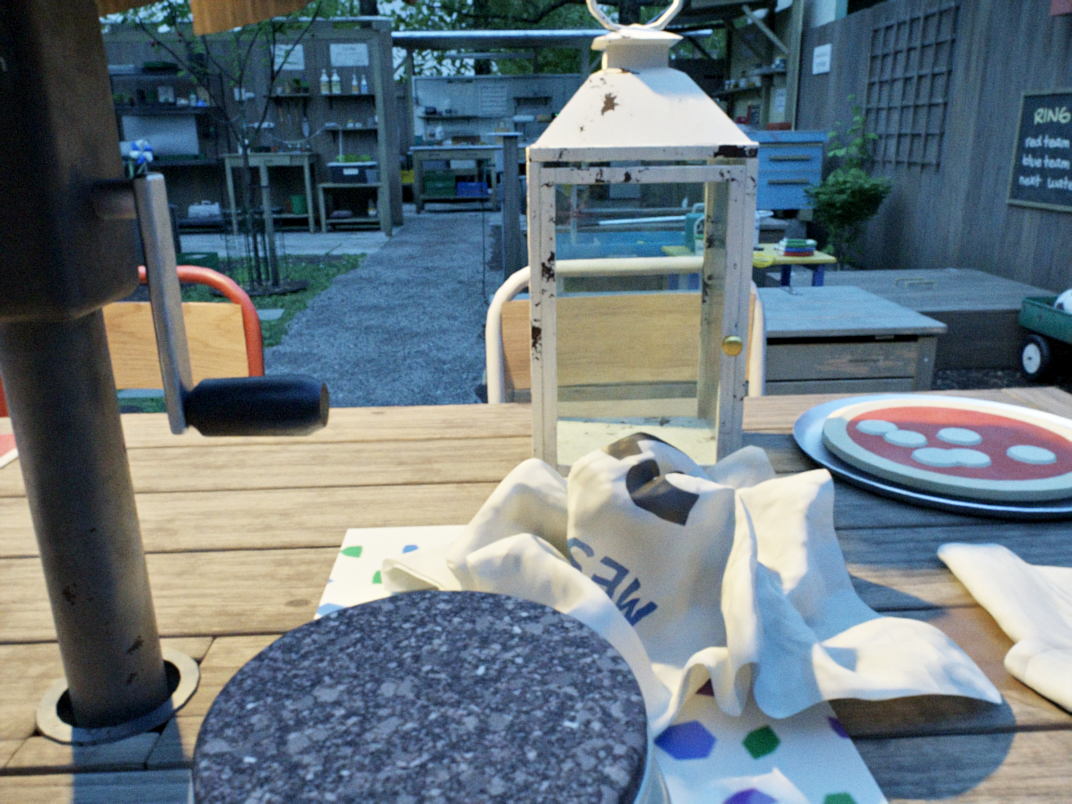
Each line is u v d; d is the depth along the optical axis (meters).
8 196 0.303
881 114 5.776
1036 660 0.396
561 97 13.212
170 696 0.437
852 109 6.246
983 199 4.585
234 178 9.576
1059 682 0.381
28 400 0.340
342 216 9.563
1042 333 3.344
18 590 0.502
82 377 0.346
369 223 9.791
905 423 0.714
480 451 0.712
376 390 3.457
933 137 5.094
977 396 0.836
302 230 9.591
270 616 0.471
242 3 0.468
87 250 0.326
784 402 0.827
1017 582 0.466
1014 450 0.643
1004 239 4.404
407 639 0.228
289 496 0.629
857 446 0.663
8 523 0.592
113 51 9.127
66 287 0.316
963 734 0.376
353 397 3.369
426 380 3.587
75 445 0.350
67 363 0.340
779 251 3.360
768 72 7.475
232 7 0.472
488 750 0.187
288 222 9.748
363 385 3.530
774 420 0.776
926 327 1.976
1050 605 0.453
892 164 5.576
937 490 0.597
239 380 0.359
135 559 0.382
